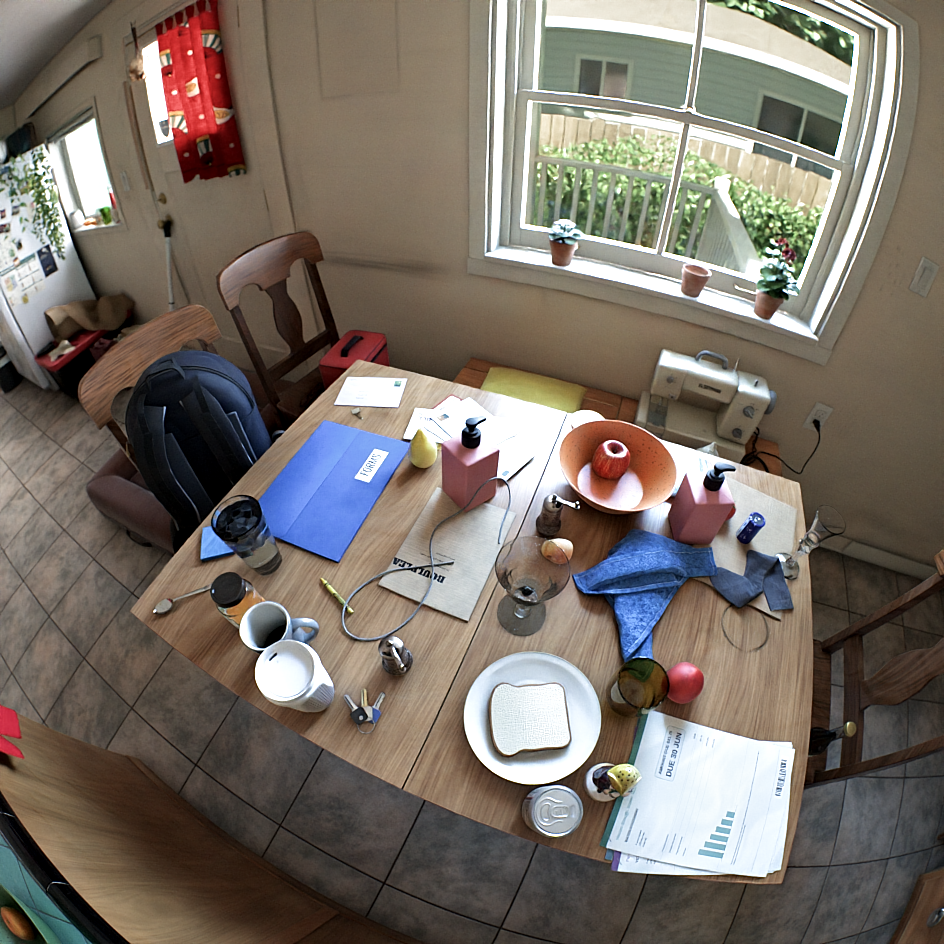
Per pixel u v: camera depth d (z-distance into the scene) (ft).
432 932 2.492
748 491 2.844
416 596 2.330
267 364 7.454
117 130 4.650
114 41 3.256
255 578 2.376
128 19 2.948
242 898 1.868
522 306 4.803
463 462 2.450
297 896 2.399
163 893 1.315
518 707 1.873
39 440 6.670
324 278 5.569
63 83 3.927
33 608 4.276
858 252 2.824
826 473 4.530
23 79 3.317
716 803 1.527
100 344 7.307
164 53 3.374
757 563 2.393
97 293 8.265
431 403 3.468
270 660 1.691
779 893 2.349
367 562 2.484
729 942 2.072
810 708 1.792
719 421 4.199
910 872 1.728
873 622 2.431
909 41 1.113
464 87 3.280
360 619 2.239
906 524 4.361
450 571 2.441
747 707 1.851
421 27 2.924
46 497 5.672
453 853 3.055
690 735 1.778
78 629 4.214
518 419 3.346
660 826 1.489
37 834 0.886
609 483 2.861
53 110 4.461
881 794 2.789
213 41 3.257
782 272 3.349
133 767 2.986
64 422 7.040
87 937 0.450
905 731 3.243
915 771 2.812
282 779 3.431
